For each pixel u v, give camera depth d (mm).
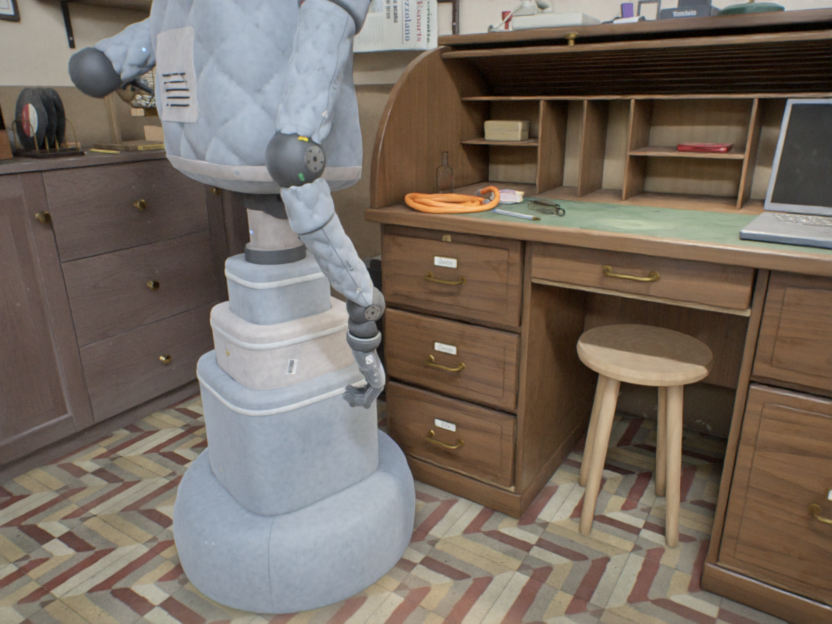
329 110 951
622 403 2077
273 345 1227
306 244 1014
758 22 1243
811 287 1051
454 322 1487
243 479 1299
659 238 1146
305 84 931
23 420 1725
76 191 1735
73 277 1770
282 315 1264
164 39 1126
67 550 1478
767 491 1186
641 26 1359
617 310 1682
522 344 1414
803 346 1081
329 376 1308
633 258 1201
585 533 1503
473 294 1423
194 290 2125
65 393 1814
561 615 1276
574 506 1611
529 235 1272
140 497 1669
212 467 1454
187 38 1037
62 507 1633
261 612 1287
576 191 1702
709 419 1932
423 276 1487
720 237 1147
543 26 1510
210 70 1010
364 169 2388
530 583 1360
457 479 1634
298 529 1271
